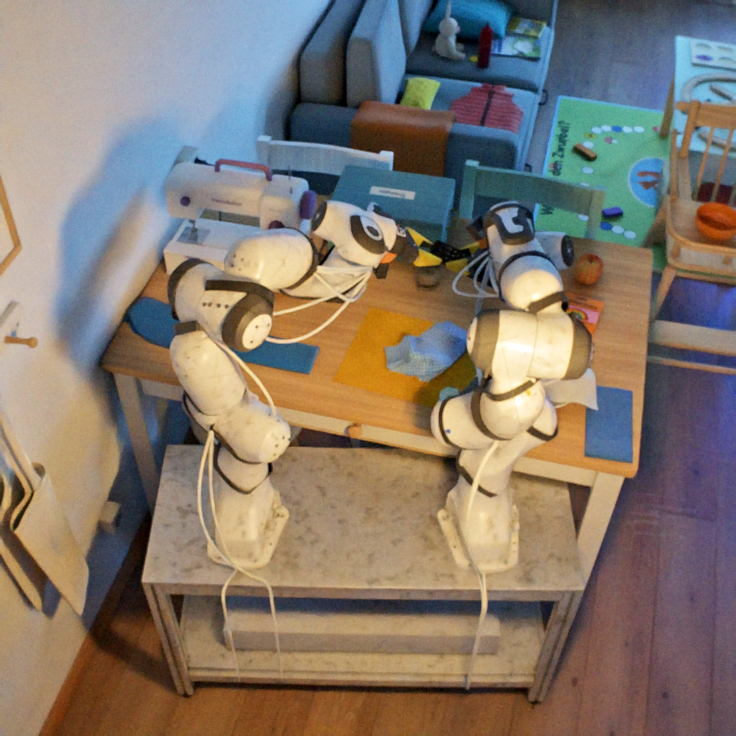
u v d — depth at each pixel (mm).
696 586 2719
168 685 2532
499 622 2490
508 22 4249
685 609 2667
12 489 1994
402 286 2512
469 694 2506
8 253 1826
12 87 1744
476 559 2083
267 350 2337
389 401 2233
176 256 2491
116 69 2132
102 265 2265
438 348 2335
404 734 2432
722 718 2435
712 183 3613
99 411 2403
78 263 2144
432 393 2246
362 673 2407
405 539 2145
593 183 4088
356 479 2264
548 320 1625
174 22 2380
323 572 2088
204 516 2194
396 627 2375
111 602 2679
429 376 2273
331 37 3441
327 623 2385
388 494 2233
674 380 3287
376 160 2753
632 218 3916
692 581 2731
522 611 2512
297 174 3573
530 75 3933
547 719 2451
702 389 3256
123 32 2126
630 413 2193
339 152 2779
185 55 2489
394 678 2397
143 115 2319
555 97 4601
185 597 2565
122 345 2371
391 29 3544
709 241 2639
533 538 2142
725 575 2741
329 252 2013
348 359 2326
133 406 2454
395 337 2377
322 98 3450
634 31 5099
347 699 2502
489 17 4068
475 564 1998
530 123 3697
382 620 2389
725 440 3097
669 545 2819
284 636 2384
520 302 1662
